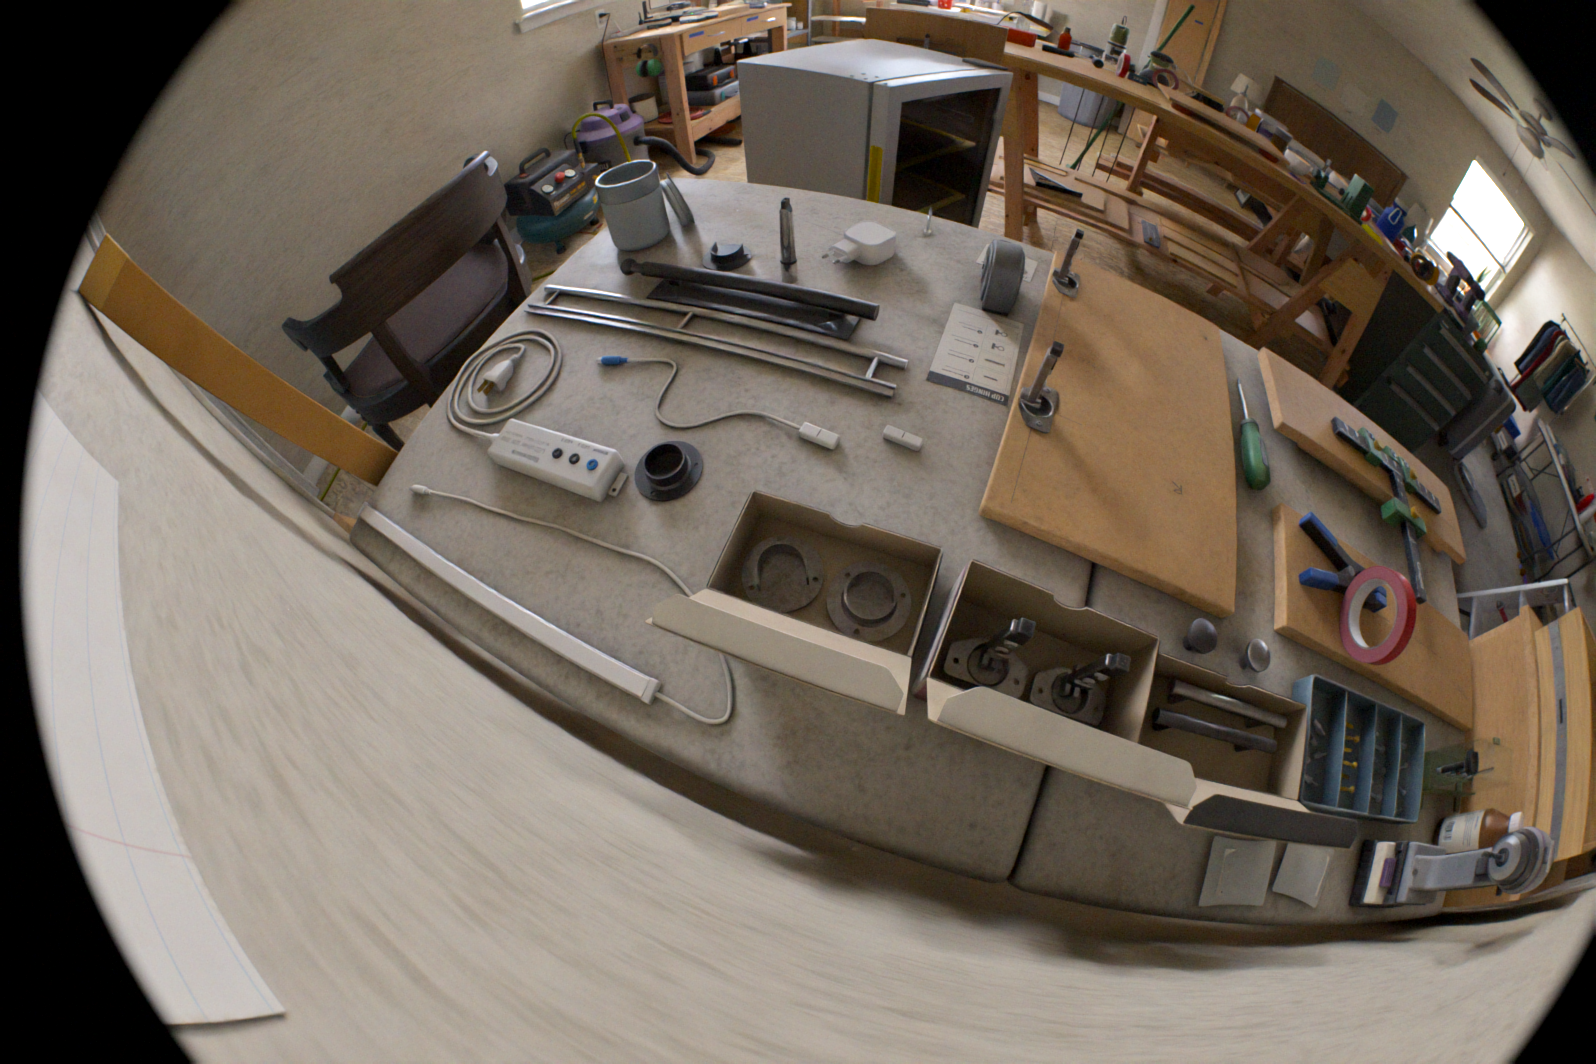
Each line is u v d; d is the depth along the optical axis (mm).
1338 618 378
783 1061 65
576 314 518
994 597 367
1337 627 373
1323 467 487
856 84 696
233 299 605
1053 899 448
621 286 550
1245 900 278
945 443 457
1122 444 446
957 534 419
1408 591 285
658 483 419
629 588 389
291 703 79
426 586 378
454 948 51
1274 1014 101
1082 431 449
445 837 87
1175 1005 128
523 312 535
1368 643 366
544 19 1096
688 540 408
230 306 604
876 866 367
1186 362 509
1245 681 370
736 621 261
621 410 463
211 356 161
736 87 2111
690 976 88
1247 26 1522
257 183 460
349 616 211
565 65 1409
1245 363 554
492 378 460
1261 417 510
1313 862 280
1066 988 149
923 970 146
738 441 450
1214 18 1635
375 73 623
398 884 56
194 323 126
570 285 555
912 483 438
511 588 383
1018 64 964
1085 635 358
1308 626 373
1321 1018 83
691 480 429
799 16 2356
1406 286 982
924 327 523
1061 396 466
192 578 66
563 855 123
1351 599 361
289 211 666
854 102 734
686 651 370
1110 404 467
